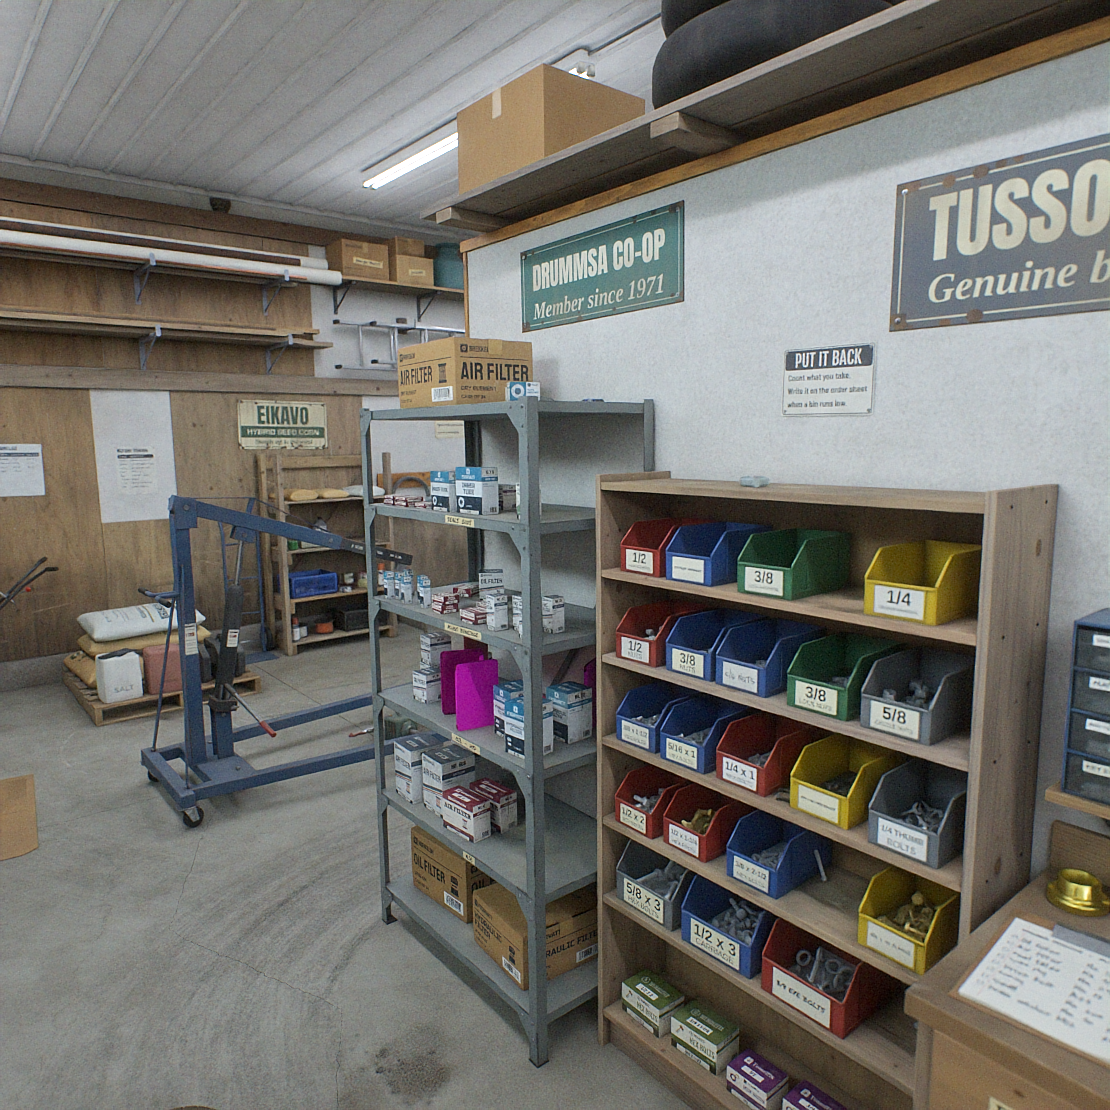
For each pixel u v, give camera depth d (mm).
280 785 4129
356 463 7249
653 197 2230
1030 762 1573
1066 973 1263
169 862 3388
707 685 1897
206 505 3874
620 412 2218
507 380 2471
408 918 2973
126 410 6086
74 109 4741
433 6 3649
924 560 1711
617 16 3731
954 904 1619
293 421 6884
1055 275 1494
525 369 2506
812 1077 2064
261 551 6827
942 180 1632
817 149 1839
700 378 2164
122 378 6014
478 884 2709
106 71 4259
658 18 3784
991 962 1289
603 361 2445
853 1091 2001
